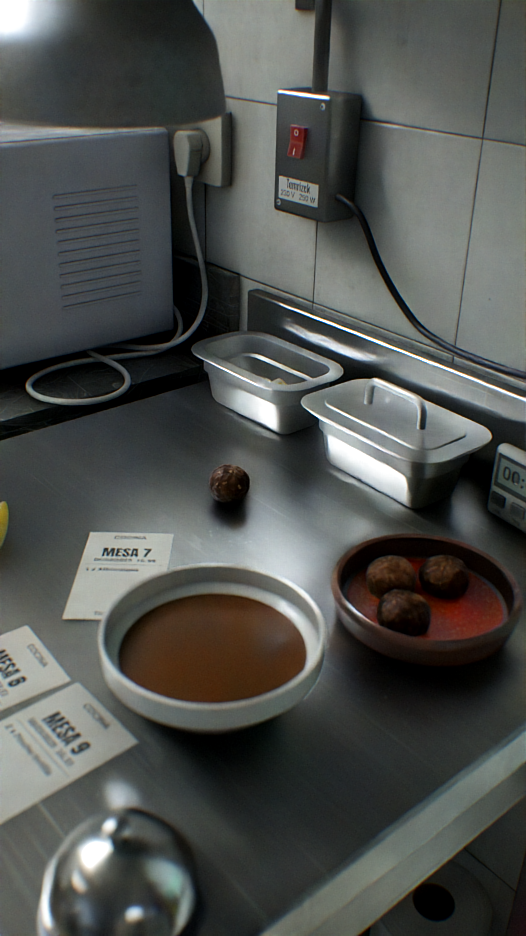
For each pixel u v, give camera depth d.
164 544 0.756
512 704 0.597
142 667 0.564
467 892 0.948
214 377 0.987
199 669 0.564
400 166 0.858
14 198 0.974
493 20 0.738
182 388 1.050
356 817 0.513
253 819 0.510
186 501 0.821
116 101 0.551
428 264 0.866
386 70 0.838
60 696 0.593
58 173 0.994
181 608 0.618
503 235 0.791
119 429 0.950
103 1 0.542
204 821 0.508
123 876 0.423
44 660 0.624
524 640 0.656
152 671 0.561
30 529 0.774
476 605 0.661
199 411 0.995
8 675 0.610
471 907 0.933
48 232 1.014
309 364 0.972
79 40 0.538
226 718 0.511
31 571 0.719
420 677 0.618
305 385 0.902
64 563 0.730
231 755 0.552
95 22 0.539
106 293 1.093
